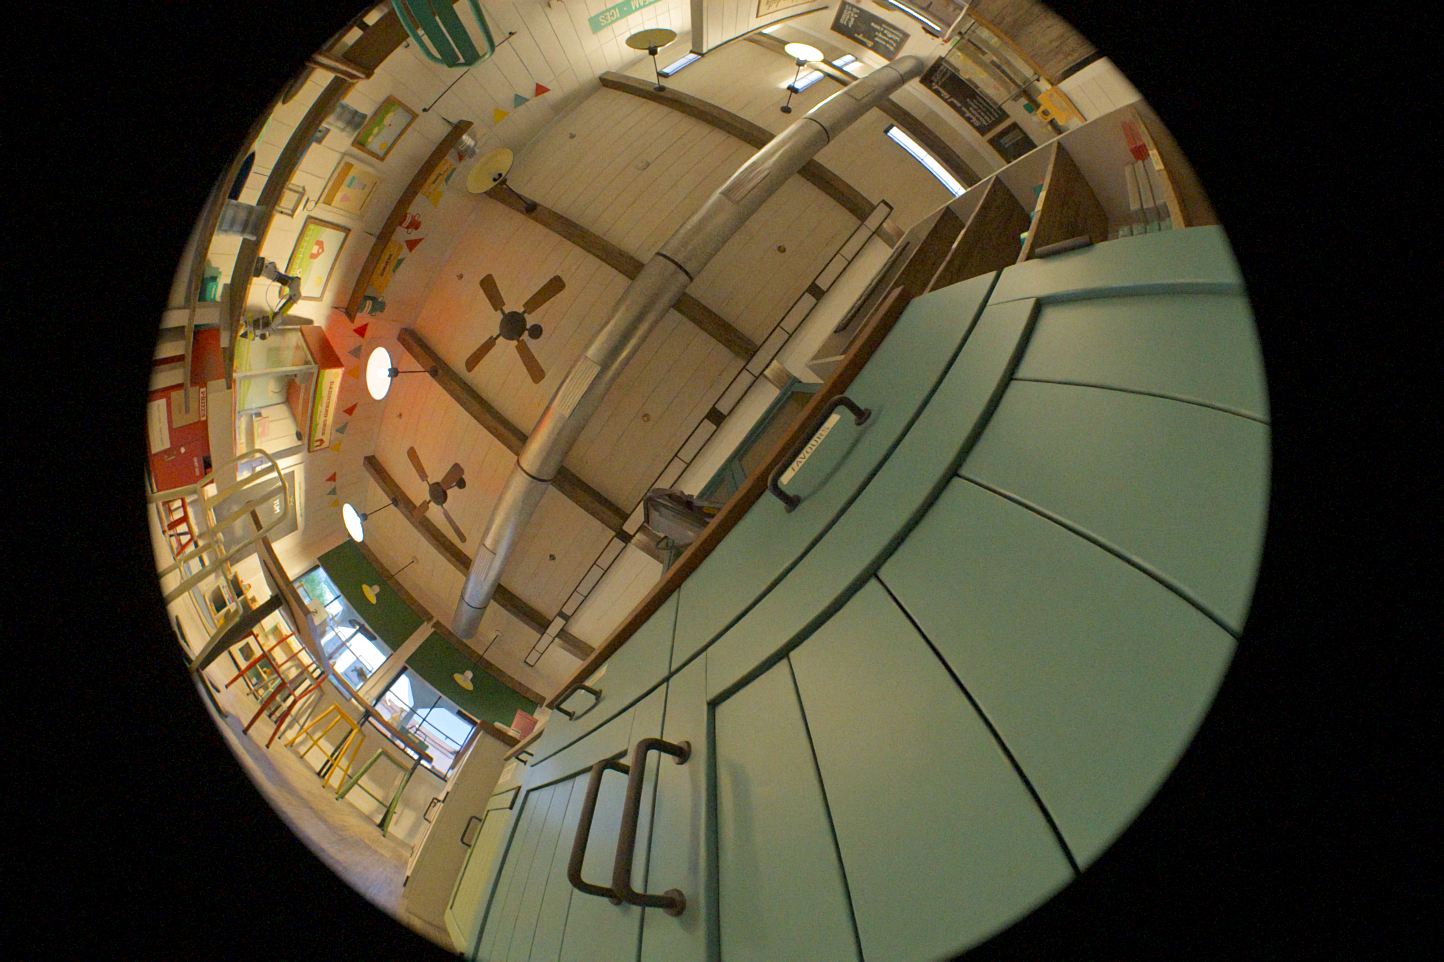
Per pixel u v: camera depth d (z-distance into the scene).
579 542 2.795
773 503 0.350
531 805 0.240
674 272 1.807
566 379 1.964
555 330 2.382
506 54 0.722
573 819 0.168
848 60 1.517
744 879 0.056
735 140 1.986
